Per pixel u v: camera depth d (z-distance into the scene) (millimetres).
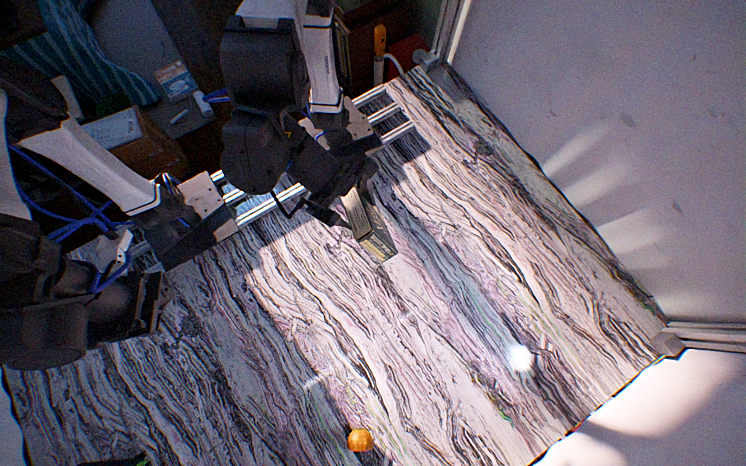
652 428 539
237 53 287
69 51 1517
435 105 864
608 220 722
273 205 759
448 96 872
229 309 711
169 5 2037
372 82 1781
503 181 802
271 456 633
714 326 609
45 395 661
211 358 682
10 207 305
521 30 642
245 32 293
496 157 821
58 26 1497
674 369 636
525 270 739
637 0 458
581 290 727
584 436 620
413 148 827
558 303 719
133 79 1754
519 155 823
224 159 287
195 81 1869
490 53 747
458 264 742
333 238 758
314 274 734
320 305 715
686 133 495
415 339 696
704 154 488
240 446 637
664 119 511
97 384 667
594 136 631
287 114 352
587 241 760
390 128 843
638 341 697
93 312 381
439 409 658
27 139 414
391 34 1544
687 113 481
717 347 600
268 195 788
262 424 648
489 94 823
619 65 526
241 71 293
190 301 715
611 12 495
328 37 505
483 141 834
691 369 612
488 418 654
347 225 441
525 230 766
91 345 418
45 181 1686
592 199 721
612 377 677
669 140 521
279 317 707
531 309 715
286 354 686
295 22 307
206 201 744
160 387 666
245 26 310
